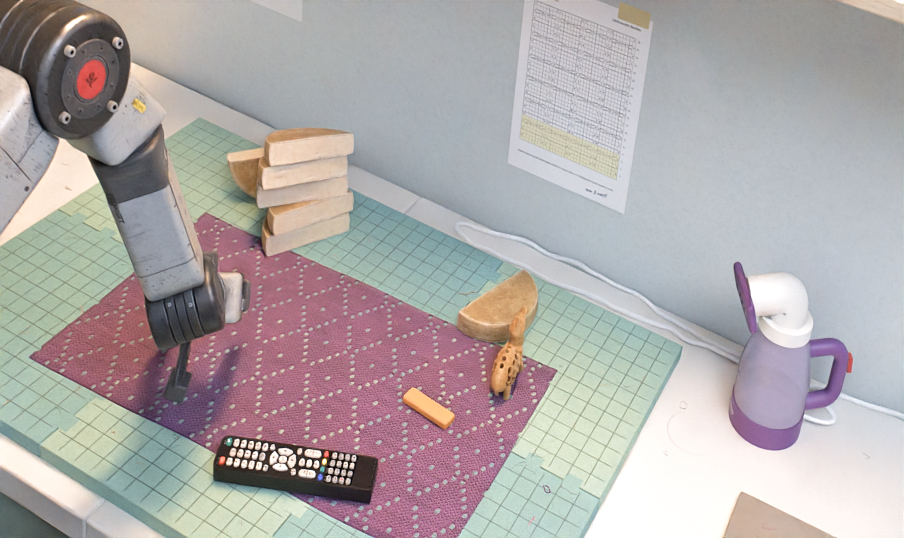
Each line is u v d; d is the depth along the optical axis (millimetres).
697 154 1674
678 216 1719
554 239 1832
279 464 1335
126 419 1389
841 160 1579
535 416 1499
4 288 1540
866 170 1567
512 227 1862
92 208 1707
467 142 1850
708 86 1633
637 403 1548
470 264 1737
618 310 1727
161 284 1183
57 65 962
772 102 1598
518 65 1761
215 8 2001
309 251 1703
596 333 1653
